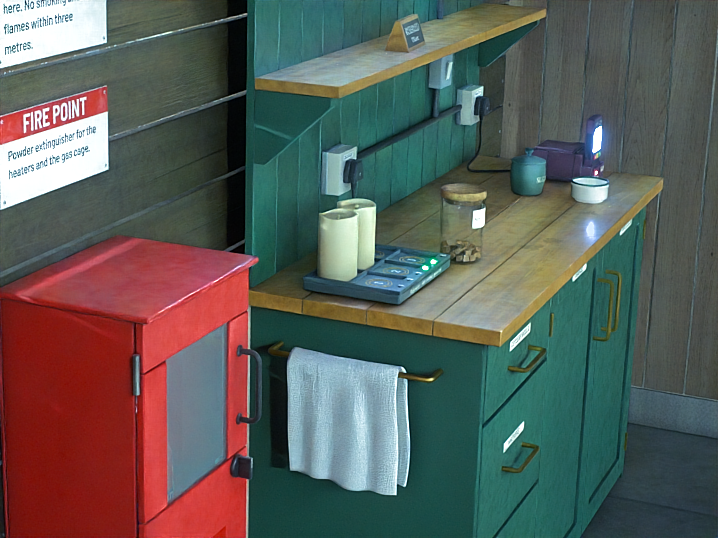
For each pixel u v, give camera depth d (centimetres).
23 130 232.1
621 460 408.0
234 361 252.2
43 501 238.1
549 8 447.8
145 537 232.4
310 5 298.5
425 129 368.7
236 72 295.4
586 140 377.9
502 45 394.3
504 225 341.2
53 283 234.8
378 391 279.1
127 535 233.3
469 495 285.2
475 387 279.1
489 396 283.3
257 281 293.9
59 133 241.2
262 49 281.9
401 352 283.1
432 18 362.5
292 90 278.3
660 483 429.3
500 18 368.4
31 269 240.4
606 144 451.5
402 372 278.3
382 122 342.2
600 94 448.4
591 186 360.5
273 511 303.1
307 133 305.7
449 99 381.8
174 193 279.4
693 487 427.4
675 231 450.0
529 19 377.3
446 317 279.1
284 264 304.3
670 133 443.3
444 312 281.8
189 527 245.5
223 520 256.8
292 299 287.5
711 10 429.9
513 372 296.3
